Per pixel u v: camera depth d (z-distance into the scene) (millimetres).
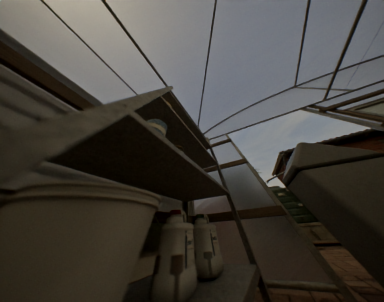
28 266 105
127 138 288
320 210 522
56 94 539
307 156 587
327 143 2897
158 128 378
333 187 440
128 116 236
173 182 549
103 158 353
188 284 268
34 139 93
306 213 2305
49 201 146
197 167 451
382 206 357
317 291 511
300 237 654
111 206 169
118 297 140
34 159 87
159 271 274
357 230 381
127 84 1191
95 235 141
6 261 104
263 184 981
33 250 113
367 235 355
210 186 628
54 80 553
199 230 475
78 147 305
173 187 607
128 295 300
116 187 186
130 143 304
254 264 488
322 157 555
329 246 1654
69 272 114
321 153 575
